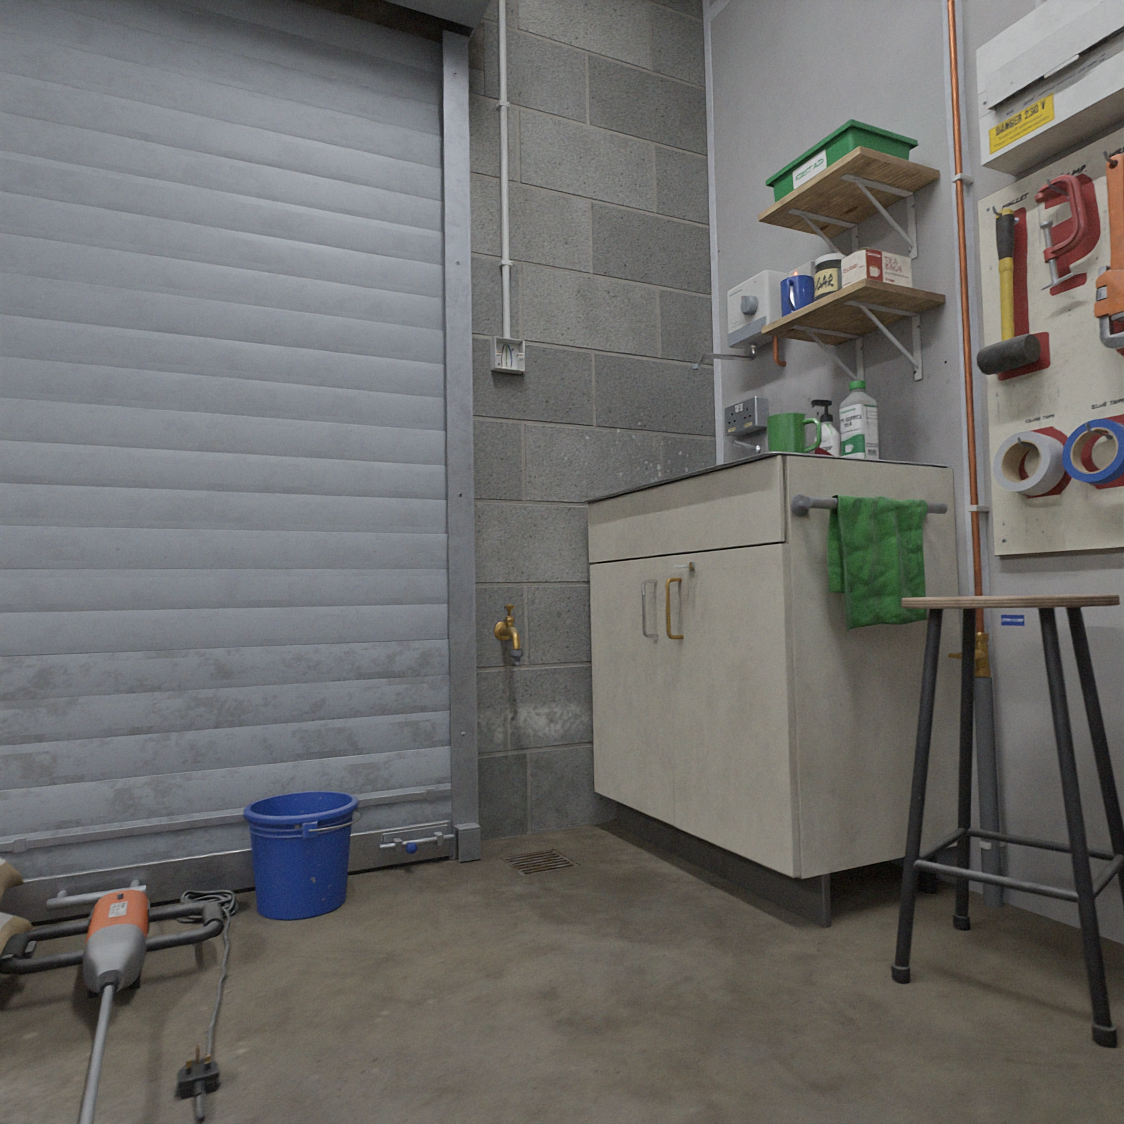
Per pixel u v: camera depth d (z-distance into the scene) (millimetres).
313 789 1879
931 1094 1020
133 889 1646
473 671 2048
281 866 1623
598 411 2361
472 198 2227
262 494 1895
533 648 2230
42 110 1766
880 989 1295
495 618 2186
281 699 1868
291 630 1895
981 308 1706
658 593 1938
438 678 2034
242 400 1894
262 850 1636
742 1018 1214
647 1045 1145
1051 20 1471
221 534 1842
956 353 1760
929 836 1668
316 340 1975
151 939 1361
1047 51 1454
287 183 1984
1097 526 1469
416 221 2122
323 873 1650
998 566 1667
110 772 1712
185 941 1378
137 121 1847
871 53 1980
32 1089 1069
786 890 1632
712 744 1741
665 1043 1149
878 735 1623
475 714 2044
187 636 1799
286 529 1914
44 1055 1150
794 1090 1034
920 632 1690
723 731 1706
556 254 2331
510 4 2313
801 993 1287
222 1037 1189
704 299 2551
